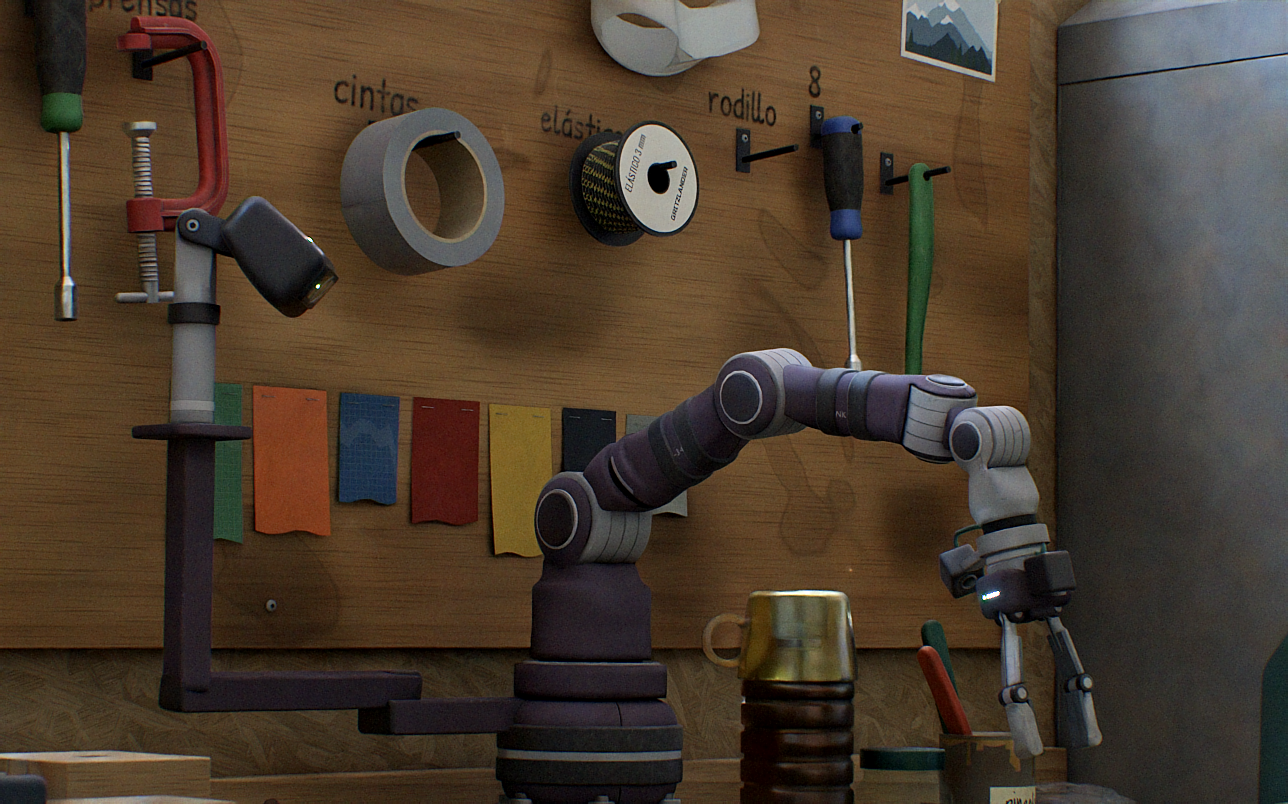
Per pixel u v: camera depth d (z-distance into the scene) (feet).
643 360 8.205
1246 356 9.056
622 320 8.156
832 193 8.598
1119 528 9.339
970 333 9.161
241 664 7.323
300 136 7.424
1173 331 9.241
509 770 7.301
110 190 7.032
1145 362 9.305
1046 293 9.529
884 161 8.909
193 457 6.699
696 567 8.316
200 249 6.734
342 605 7.459
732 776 8.382
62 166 6.788
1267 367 9.003
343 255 7.503
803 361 7.070
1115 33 9.450
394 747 7.641
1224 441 9.093
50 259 6.912
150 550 7.072
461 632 7.722
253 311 7.305
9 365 6.826
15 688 6.882
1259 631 8.973
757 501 8.492
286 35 7.405
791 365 7.016
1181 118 9.262
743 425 7.017
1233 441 9.071
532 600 7.428
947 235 9.104
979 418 6.600
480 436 7.791
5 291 6.826
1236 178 9.114
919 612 8.952
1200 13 9.235
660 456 7.209
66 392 6.928
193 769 5.340
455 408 7.732
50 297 6.908
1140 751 9.241
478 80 7.832
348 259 7.513
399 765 7.650
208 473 6.721
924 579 8.973
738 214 8.482
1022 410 9.319
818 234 8.708
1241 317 9.075
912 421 6.740
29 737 6.903
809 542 8.634
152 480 7.083
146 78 7.107
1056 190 9.583
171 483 6.724
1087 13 9.617
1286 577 8.919
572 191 7.890
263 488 7.297
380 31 7.611
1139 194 9.355
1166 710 9.184
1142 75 9.372
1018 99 9.363
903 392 6.756
